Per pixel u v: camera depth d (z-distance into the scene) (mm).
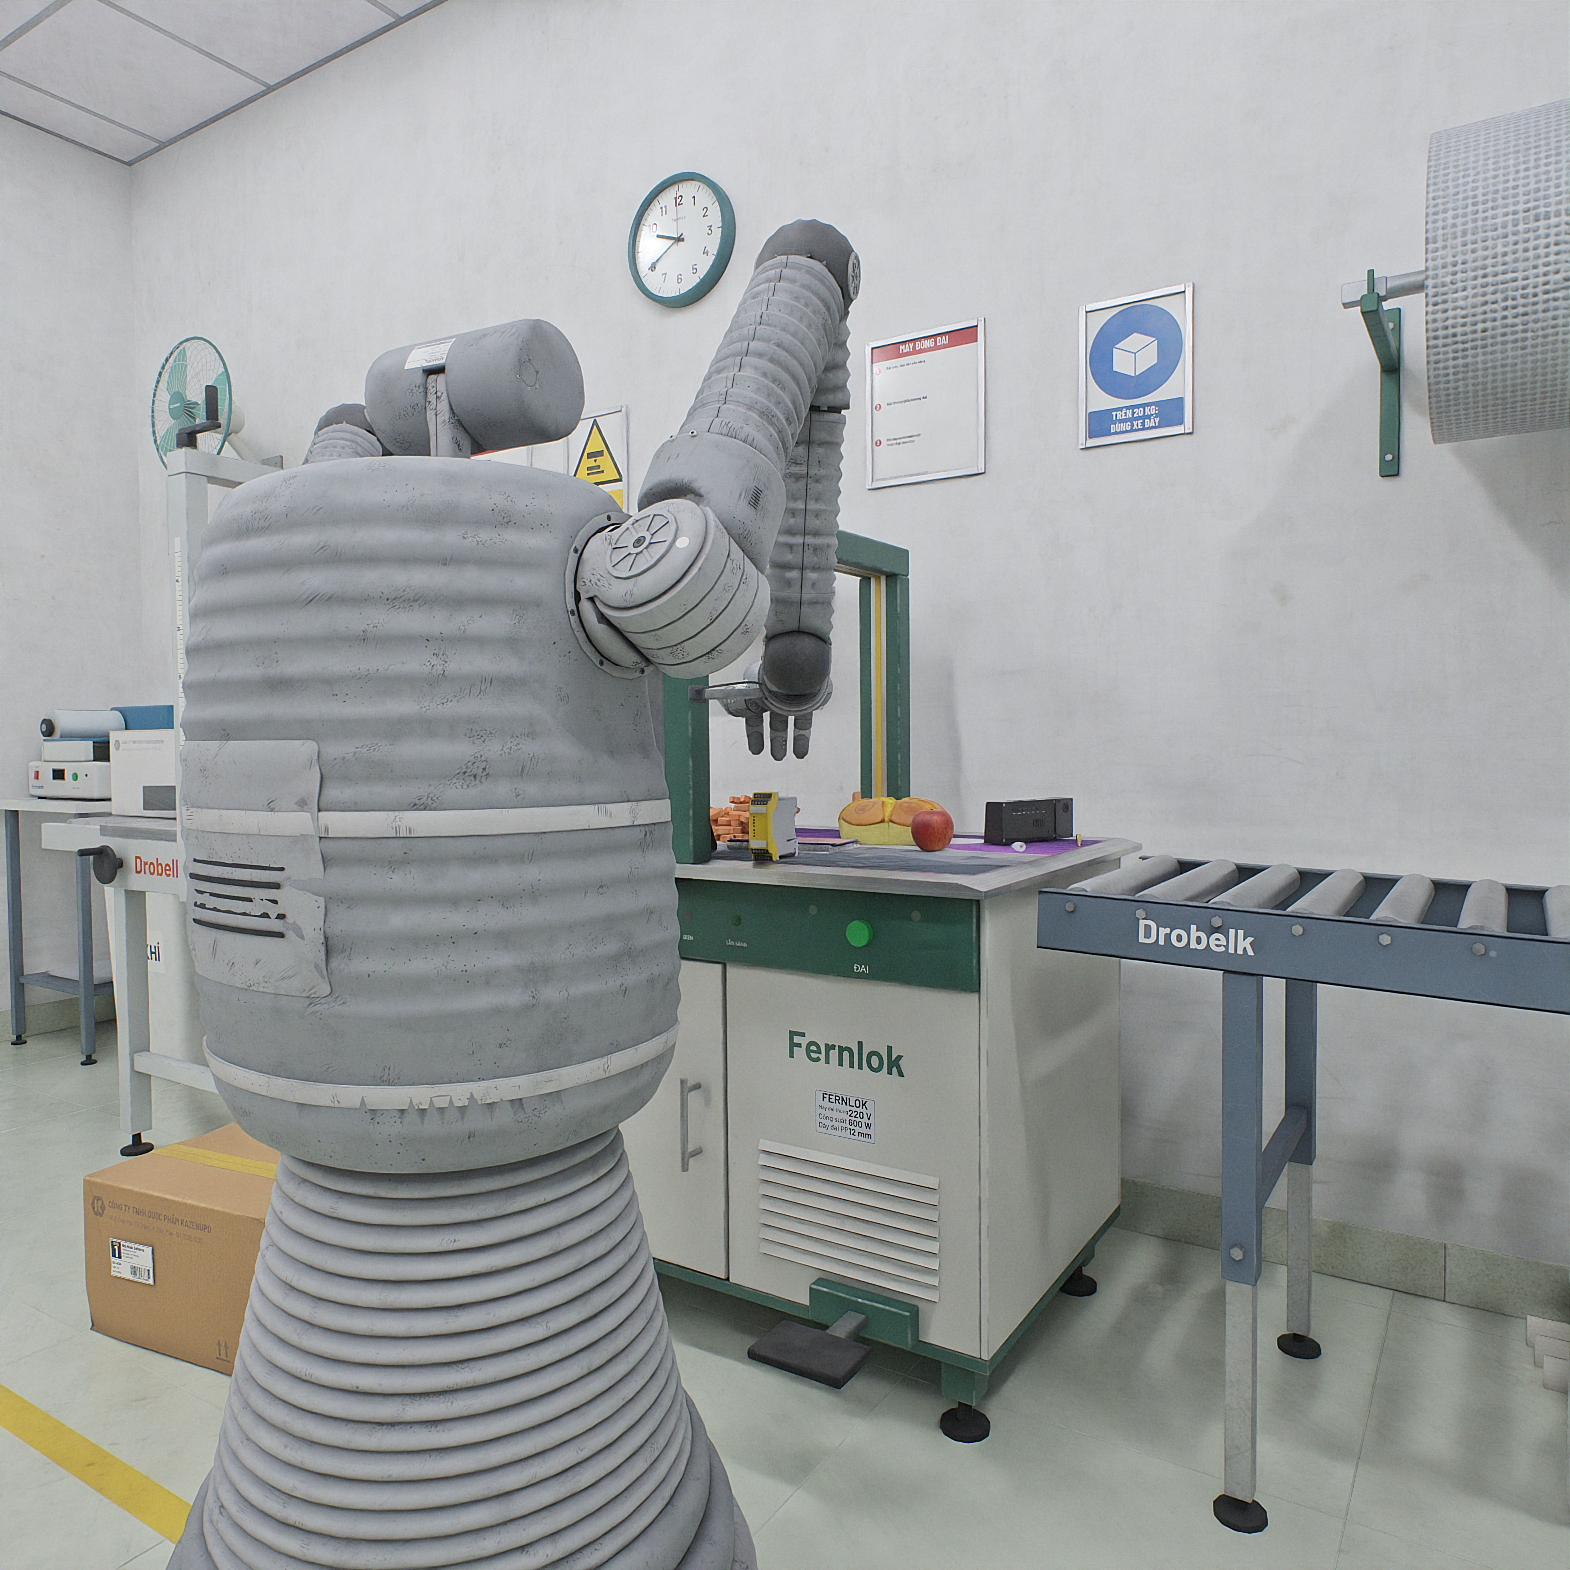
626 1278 1089
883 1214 1579
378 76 3297
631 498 2841
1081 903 1465
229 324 3731
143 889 2570
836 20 2486
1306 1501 1432
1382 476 1939
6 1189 2473
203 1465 1522
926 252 2389
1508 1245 1885
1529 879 1853
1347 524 1979
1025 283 2276
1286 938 1334
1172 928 1404
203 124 3750
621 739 1015
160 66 3430
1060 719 2267
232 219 3703
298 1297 1006
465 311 3136
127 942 2649
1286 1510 1415
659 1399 1109
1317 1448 1538
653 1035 1058
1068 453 2240
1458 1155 1920
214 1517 1018
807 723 1643
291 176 3530
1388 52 1922
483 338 1090
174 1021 3225
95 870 2599
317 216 3468
